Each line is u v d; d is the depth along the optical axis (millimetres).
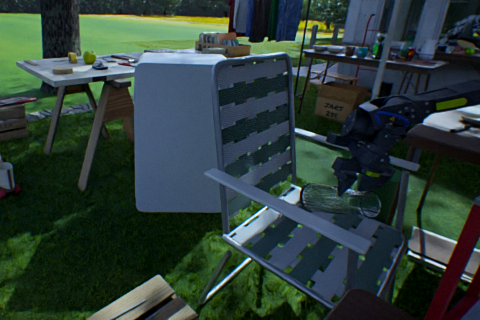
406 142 1178
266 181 1211
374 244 1023
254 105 1118
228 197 1045
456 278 799
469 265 1428
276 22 3895
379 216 1765
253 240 1027
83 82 1762
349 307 430
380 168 758
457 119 1356
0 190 1875
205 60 1627
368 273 905
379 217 1767
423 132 1187
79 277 1345
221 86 985
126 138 2793
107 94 1904
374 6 4709
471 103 643
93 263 1433
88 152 1990
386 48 2028
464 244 776
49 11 5760
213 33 3056
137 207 1782
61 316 1175
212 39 2921
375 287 860
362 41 4930
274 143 1235
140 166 1694
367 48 3024
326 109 3504
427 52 2924
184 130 1630
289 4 3859
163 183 1733
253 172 1142
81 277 1344
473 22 3553
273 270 914
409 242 1584
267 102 1178
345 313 421
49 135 2471
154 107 1583
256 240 1027
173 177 1722
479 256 1484
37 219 1716
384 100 740
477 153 1025
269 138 1205
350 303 436
